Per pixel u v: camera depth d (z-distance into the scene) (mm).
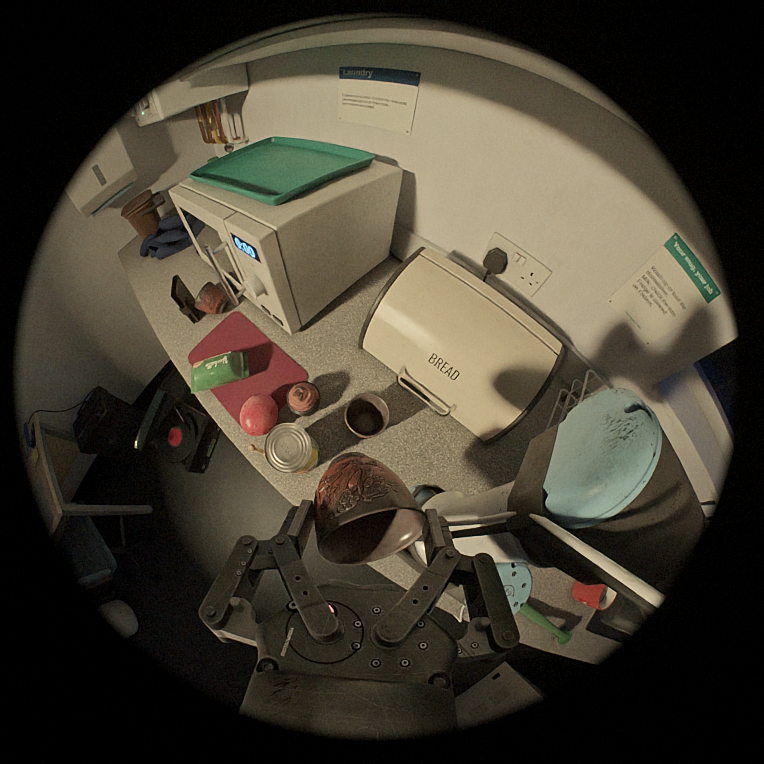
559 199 293
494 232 438
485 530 116
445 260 435
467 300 409
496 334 394
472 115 264
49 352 507
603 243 288
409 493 154
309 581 87
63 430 662
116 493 1005
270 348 518
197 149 641
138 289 565
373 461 170
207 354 500
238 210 318
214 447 1248
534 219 357
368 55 225
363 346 523
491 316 400
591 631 277
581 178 236
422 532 153
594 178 219
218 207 323
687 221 135
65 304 513
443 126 312
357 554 160
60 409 645
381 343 480
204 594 885
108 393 908
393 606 76
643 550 52
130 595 726
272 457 344
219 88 311
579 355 478
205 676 588
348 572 1067
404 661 54
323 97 354
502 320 399
